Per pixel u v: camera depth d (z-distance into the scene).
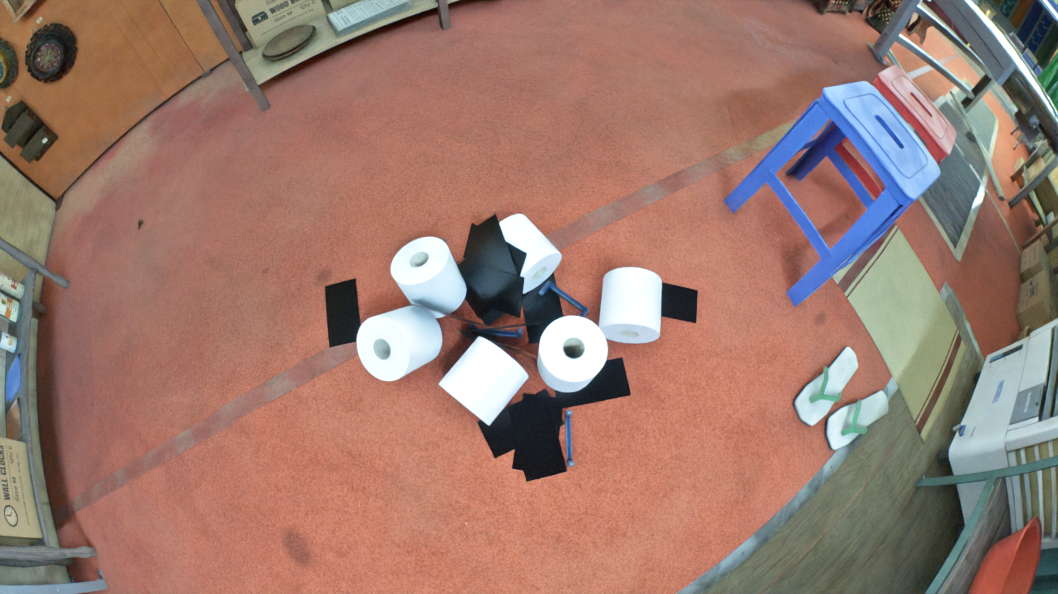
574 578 0.622
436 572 0.637
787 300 0.802
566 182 0.941
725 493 0.659
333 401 0.769
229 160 1.060
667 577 0.606
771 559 0.590
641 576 0.613
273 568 0.632
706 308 0.806
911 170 0.444
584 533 0.655
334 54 1.233
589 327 0.685
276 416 0.759
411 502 0.691
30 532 0.382
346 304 0.845
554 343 0.678
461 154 0.990
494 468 0.711
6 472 0.391
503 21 1.244
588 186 0.935
